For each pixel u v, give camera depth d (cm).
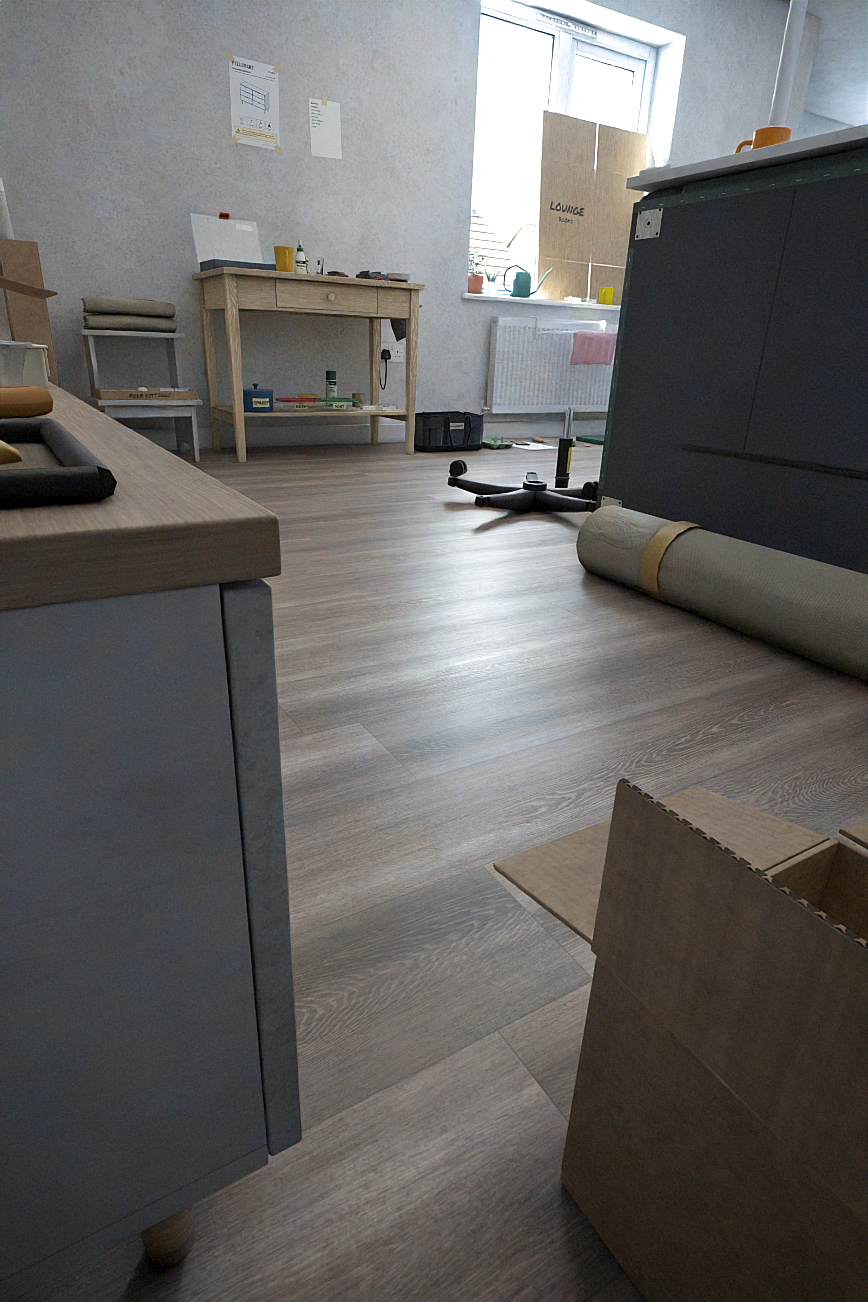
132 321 292.7
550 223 409.3
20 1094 27.6
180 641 24.5
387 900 68.6
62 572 21.6
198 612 24.4
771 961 27.7
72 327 301.0
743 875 28.0
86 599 22.3
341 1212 43.8
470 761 92.2
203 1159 34.1
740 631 138.9
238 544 24.1
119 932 27.3
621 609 149.3
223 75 296.6
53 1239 31.1
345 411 331.4
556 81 389.4
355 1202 44.4
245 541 24.2
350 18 312.4
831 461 148.5
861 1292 27.7
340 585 157.5
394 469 307.7
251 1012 32.3
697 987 31.6
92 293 300.3
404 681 113.6
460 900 69.0
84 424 46.8
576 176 409.6
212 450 340.8
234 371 295.7
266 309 294.2
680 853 30.8
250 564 24.5
